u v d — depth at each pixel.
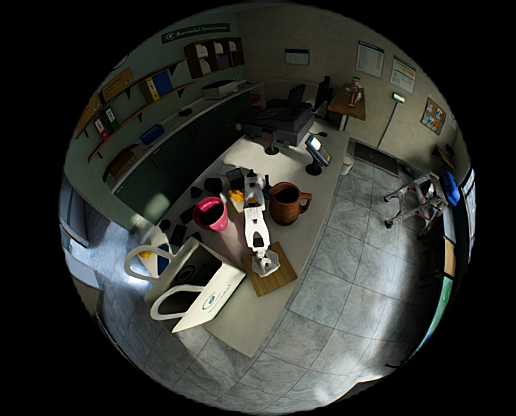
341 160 0.827
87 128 0.531
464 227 0.644
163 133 1.358
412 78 0.782
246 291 0.490
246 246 0.586
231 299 0.475
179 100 1.528
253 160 0.867
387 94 1.351
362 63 1.176
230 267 0.345
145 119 1.249
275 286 0.480
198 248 0.381
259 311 0.448
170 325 0.233
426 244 1.198
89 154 0.724
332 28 0.841
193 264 0.388
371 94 1.527
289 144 0.911
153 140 1.292
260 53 1.735
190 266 0.379
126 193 1.114
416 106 1.129
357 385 0.464
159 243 0.610
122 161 0.973
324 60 1.455
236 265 0.546
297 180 0.756
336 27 0.785
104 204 1.130
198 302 0.269
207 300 0.308
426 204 0.937
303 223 0.623
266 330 0.408
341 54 1.228
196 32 0.865
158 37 0.470
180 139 1.489
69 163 0.410
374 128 1.958
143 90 0.950
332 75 1.621
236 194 0.659
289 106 0.722
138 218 1.709
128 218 1.543
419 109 1.122
